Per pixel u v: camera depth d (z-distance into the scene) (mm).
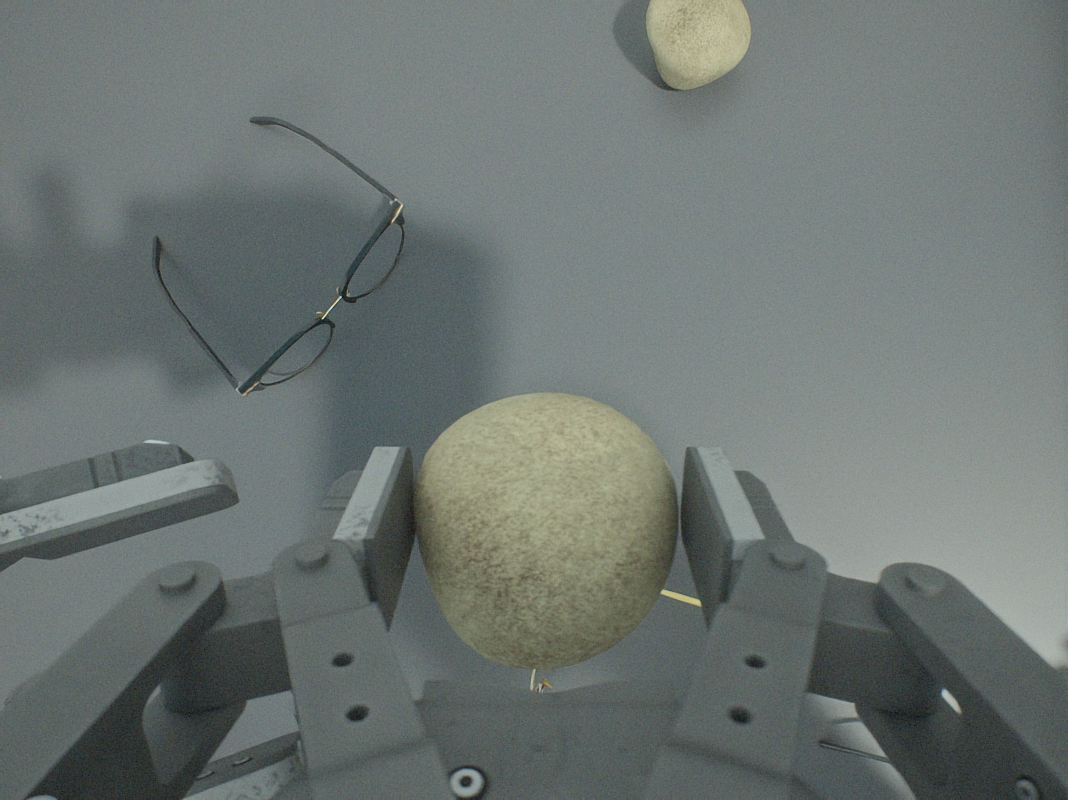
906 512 418
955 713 114
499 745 86
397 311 475
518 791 80
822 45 441
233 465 487
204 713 115
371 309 478
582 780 82
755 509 141
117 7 523
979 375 416
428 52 482
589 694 94
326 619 97
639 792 80
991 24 426
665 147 453
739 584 111
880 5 437
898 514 418
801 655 90
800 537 426
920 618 104
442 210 474
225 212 499
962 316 419
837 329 430
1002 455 411
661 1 408
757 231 441
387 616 136
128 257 509
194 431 493
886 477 421
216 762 146
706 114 450
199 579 113
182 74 511
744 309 439
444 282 471
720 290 442
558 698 94
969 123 425
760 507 141
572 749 85
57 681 94
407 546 156
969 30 428
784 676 87
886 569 114
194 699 114
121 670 96
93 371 508
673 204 450
